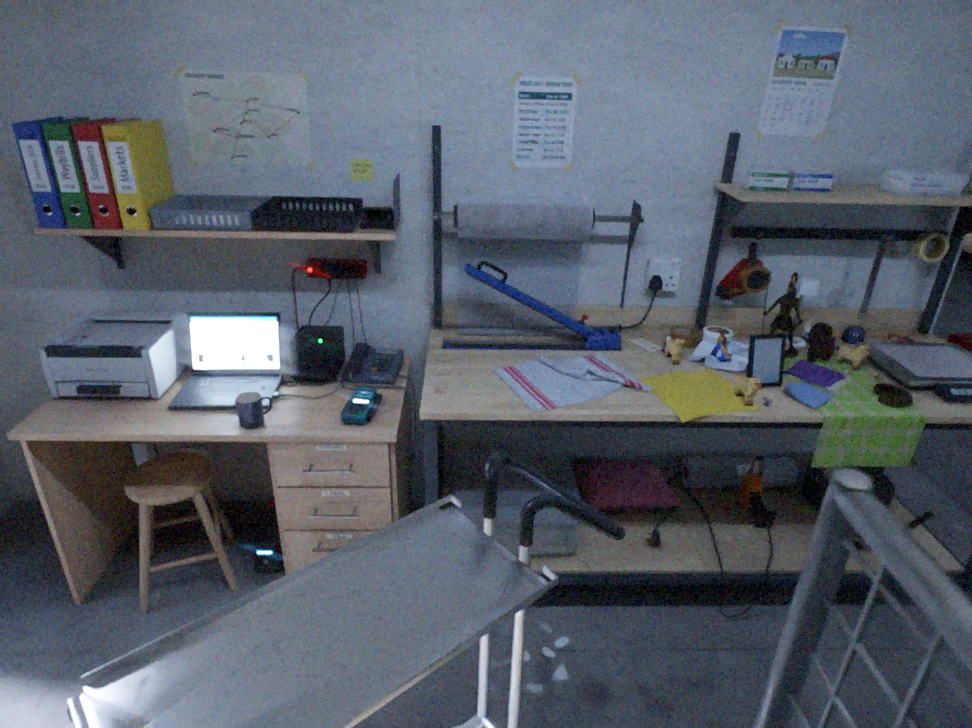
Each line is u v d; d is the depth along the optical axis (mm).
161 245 2383
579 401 1978
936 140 2298
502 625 2298
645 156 2293
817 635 455
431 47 2123
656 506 2545
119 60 2113
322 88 2167
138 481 2257
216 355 2318
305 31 2092
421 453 2813
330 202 2332
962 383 2076
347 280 2364
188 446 2732
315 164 2271
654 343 2409
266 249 2400
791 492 2709
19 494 2846
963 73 2204
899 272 2511
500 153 2275
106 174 2000
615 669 2144
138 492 2199
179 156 2248
